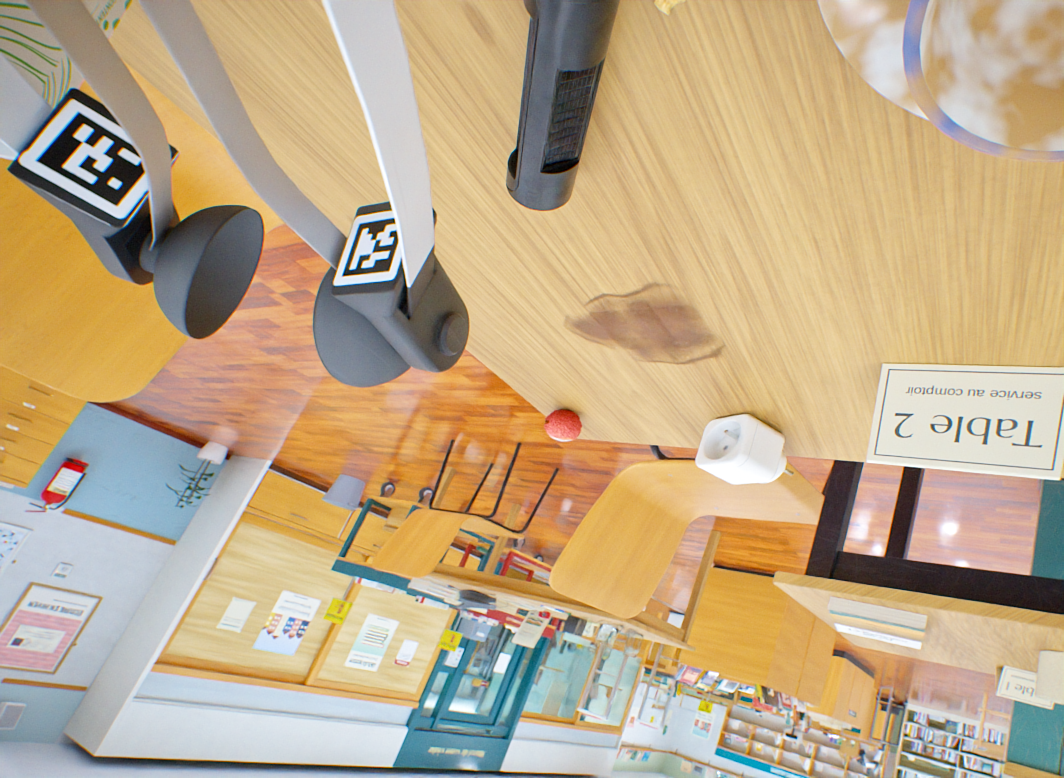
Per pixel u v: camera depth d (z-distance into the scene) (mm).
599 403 607
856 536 3097
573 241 383
